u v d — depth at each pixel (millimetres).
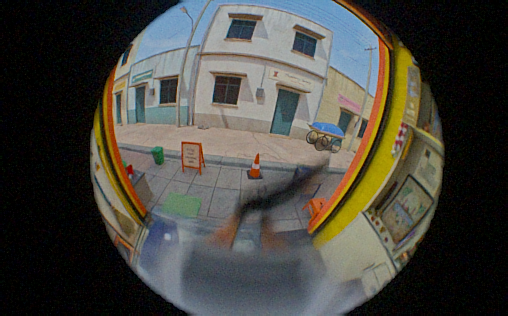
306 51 3580
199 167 1955
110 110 280
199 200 1501
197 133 3783
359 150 860
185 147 1806
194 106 4078
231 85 4015
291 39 3180
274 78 4043
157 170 1697
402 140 414
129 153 1692
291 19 2565
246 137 4303
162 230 292
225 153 2943
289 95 4578
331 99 4706
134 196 737
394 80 384
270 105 4593
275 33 2991
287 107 4821
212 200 1589
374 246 445
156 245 214
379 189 595
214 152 2867
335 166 3630
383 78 492
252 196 117
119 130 2469
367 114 5278
